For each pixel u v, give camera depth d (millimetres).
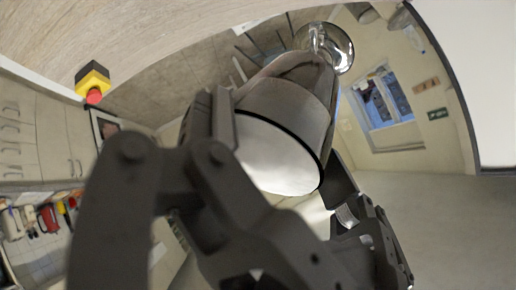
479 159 461
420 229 1000
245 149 74
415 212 1223
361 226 74
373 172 2714
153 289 1270
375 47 1652
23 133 445
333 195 102
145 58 377
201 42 1611
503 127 287
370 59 1826
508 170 267
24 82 466
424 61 1155
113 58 305
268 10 424
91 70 259
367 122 2693
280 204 3155
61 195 725
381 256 52
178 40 387
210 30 411
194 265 2327
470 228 590
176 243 2279
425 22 494
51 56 163
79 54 222
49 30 117
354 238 59
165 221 2340
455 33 374
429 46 1017
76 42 192
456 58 436
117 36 260
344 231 91
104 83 298
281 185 85
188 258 2684
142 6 233
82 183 913
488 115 364
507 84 209
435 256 672
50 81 205
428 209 1124
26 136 472
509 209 330
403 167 2042
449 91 835
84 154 1076
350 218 91
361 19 1292
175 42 388
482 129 418
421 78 1283
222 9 355
